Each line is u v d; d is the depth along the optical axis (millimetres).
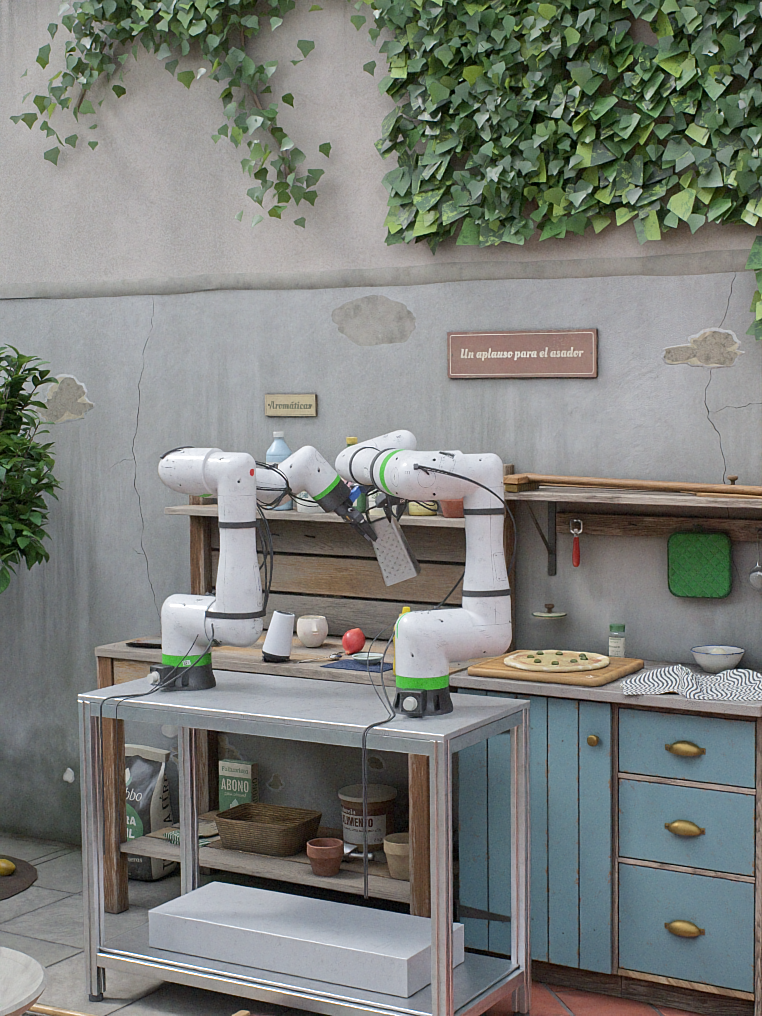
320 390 5583
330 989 4384
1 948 3122
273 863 5247
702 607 4949
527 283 5164
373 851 5362
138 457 6003
